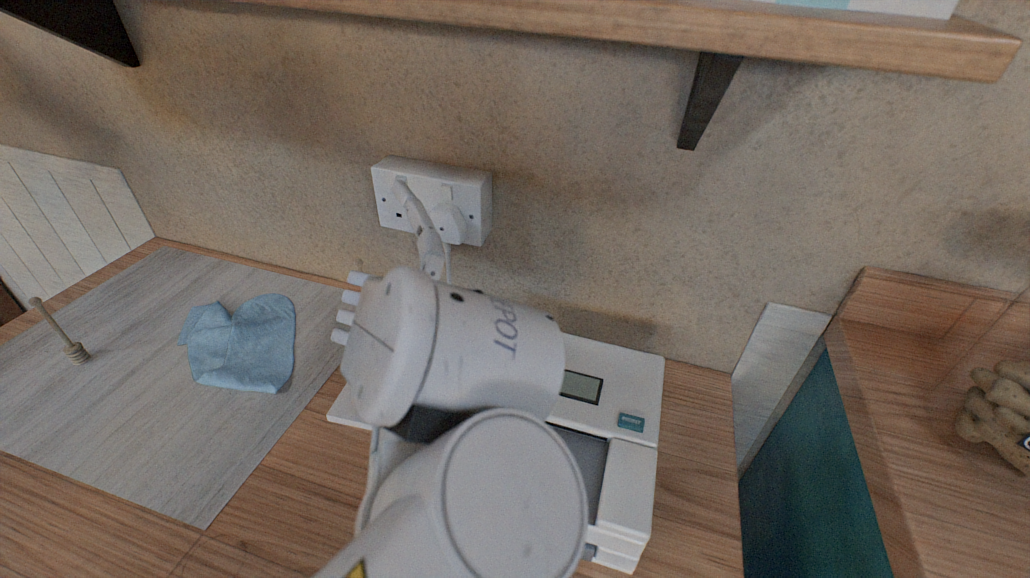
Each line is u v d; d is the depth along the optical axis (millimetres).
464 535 177
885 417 440
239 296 742
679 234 560
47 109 750
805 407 608
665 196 537
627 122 500
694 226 548
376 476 246
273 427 561
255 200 735
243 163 696
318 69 568
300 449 541
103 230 900
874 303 523
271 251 798
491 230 637
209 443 541
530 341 248
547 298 681
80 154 792
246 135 662
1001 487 388
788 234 522
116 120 719
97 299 723
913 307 513
